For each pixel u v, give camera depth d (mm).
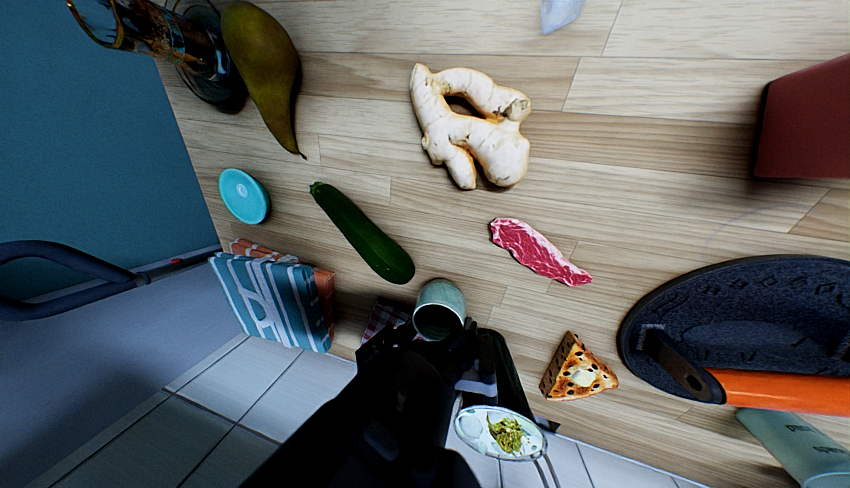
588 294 235
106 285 353
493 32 168
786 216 166
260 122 256
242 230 346
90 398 317
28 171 448
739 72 144
